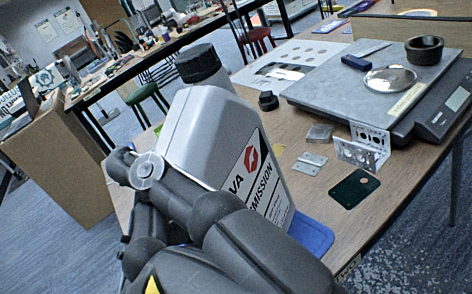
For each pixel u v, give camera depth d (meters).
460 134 0.400
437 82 0.448
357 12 0.966
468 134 0.734
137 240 0.072
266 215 0.316
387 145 0.402
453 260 0.858
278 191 0.343
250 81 0.801
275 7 3.503
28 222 2.167
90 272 1.453
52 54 8.207
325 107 0.493
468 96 0.404
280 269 0.057
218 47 3.975
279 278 0.056
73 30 8.424
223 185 0.244
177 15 2.094
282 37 3.230
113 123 3.180
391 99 0.442
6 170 3.279
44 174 1.500
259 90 0.740
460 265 0.836
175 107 0.248
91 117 2.143
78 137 1.624
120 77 1.623
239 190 0.266
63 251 1.685
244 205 0.080
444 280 0.823
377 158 0.416
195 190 0.083
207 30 1.863
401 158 0.399
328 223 0.366
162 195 0.083
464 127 0.401
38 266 1.652
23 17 7.493
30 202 2.459
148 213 0.093
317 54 0.787
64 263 1.587
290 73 0.750
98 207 1.767
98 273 1.427
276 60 0.856
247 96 0.738
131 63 1.735
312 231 0.362
